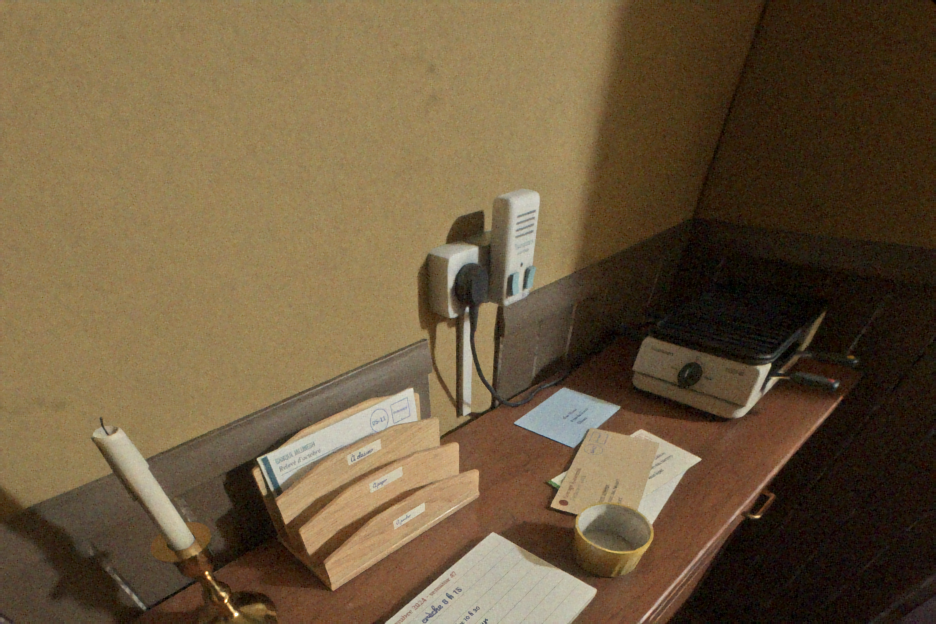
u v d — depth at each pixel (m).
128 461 0.325
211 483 0.499
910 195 0.750
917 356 0.834
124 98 0.321
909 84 0.696
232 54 0.347
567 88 0.565
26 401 0.365
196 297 0.405
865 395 0.905
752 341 0.689
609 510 0.548
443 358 0.657
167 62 0.327
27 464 0.386
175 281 0.389
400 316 0.566
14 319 0.338
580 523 0.543
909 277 0.785
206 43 0.335
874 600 1.108
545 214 0.646
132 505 0.447
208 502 0.508
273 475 0.501
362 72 0.408
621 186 0.731
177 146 0.350
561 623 0.478
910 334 0.823
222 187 0.379
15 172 0.306
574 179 0.651
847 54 0.718
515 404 0.764
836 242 0.820
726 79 0.779
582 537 0.507
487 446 0.699
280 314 0.463
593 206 0.709
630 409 0.761
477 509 0.608
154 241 0.367
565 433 0.715
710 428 0.722
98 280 0.357
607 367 0.855
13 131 0.297
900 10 0.663
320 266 0.465
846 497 1.022
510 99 0.519
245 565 0.551
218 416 0.474
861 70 0.718
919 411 0.870
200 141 0.357
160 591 0.526
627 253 0.827
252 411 0.497
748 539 1.232
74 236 0.337
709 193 0.901
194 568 0.404
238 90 0.358
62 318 0.354
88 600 0.473
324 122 0.406
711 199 0.903
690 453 0.681
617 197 0.738
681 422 0.734
